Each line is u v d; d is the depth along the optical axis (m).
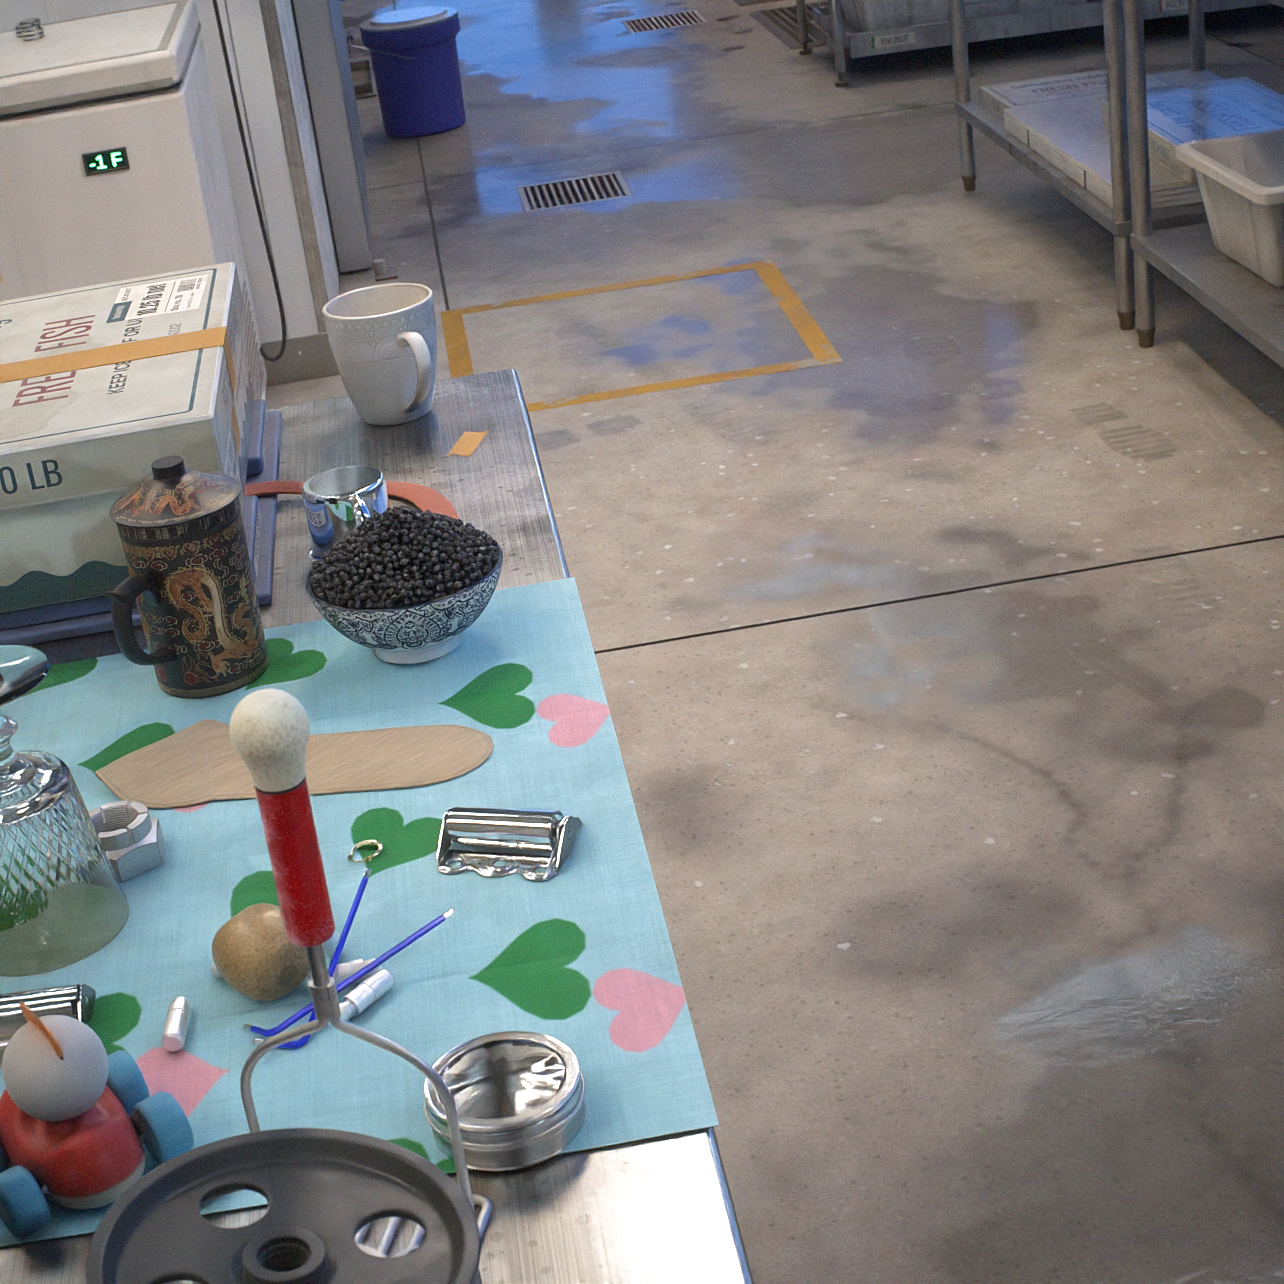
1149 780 2.892
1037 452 3.960
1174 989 2.474
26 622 1.544
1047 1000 2.488
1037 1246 2.127
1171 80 5.470
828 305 4.875
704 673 3.333
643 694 3.296
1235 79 5.204
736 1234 0.909
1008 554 3.583
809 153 6.145
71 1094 0.944
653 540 3.812
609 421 4.374
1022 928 2.624
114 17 4.284
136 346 1.657
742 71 7.268
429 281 5.440
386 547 1.397
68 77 3.809
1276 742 2.937
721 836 2.902
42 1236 0.954
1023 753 2.998
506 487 1.700
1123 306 4.471
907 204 5.548
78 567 1.526
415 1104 1.012
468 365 4.801
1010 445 4.006
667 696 3.281
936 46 6.862
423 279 5.463
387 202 6.231
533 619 1.473
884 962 2.598
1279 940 2.531
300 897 0.842
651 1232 0.915
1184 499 3.695
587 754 1.295
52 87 3.813
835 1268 2.137
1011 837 2.810
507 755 1.306
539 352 4.823
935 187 5.665
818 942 2.653
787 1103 2.381
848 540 3.711
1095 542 3.584
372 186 6.431
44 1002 1.088
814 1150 2.304
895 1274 2.118
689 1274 0.889
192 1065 1.060
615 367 4.667
